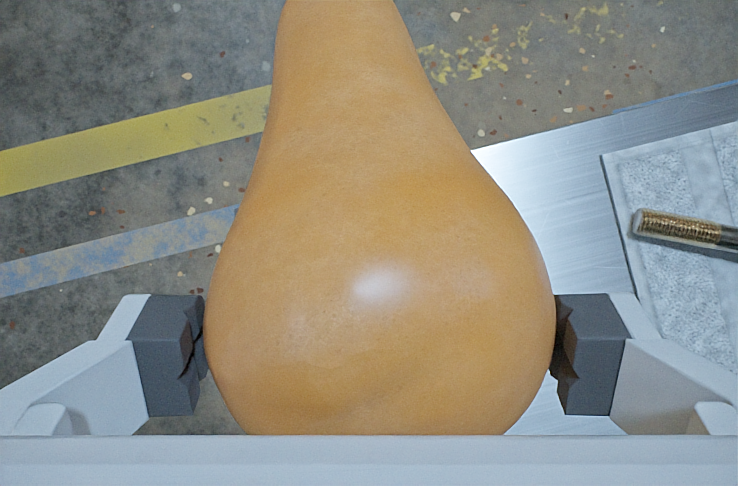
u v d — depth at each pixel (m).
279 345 0.102
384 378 0.101
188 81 1.214
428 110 0.129
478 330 0.103
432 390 0.104
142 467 0.077
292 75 0.140
